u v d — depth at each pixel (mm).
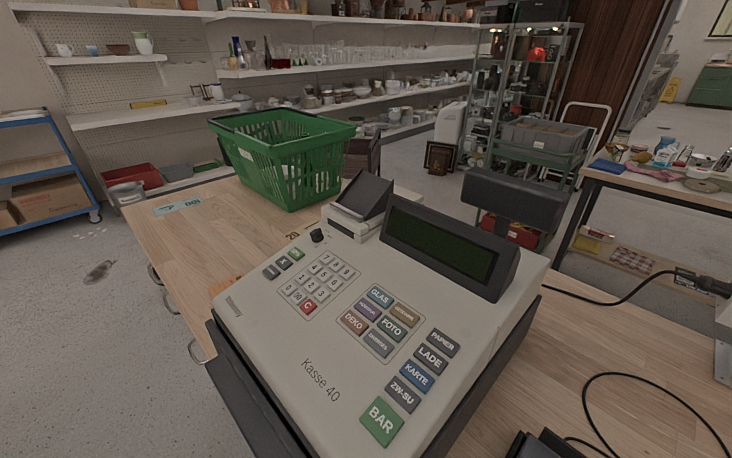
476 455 397
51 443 1208
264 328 405
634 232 2510
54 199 2403
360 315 397
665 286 1684
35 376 1447
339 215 523
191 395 1370
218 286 654
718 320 465
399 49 4734
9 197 2557
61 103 2533
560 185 1740
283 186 873
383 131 4591
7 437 1226
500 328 359
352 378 338
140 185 2664
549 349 531
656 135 4986
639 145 1782
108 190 2538
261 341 391
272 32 3501
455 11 5710
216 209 964
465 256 396
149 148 3080
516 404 452
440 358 334
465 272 397
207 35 3072
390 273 442
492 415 439
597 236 2049
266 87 3686
